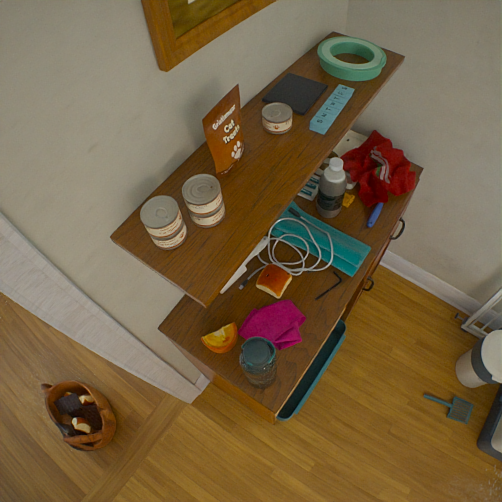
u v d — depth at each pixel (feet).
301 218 3.750
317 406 5.390
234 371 3.134
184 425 5.330
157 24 1.551
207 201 1.979
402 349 5.739
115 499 4.750
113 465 5.020
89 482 4.873
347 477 4.827
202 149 2.513
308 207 3.945
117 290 2.544
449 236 4.979
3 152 1.315
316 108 2.679
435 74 3.306
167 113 2.083
